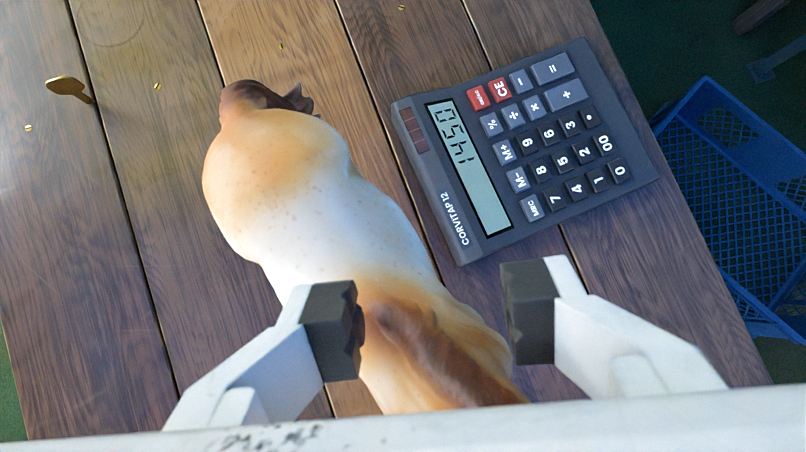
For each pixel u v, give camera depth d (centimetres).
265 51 39.2
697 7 137.5
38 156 37.2
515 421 5.3
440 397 9.4
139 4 39.7
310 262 12.3
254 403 7.4
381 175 37.6
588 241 37.2
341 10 40.1
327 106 38.5
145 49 39.0
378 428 5.6
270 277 13.1
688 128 130.9
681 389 6.2
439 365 9.7
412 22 40.1
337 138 13.5
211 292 35.7
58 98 38.0
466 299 36.1
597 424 5.1
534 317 8.8
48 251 35.9
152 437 6.1
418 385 10.1
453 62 39.5
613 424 5.1
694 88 114.5
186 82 38.6
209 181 14.0
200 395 7.6
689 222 37.6
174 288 35.7
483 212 34.4
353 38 39.7
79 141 37.5
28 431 33.7
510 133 36.9
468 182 34.8
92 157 37.3
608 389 7.0
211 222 36.7
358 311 10.8
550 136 36.5
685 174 127.9
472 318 12.3
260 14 39.8
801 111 132.6
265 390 8.4
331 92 38.8
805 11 138.2
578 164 36.7
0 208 36.4
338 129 38.2
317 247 12.3
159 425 34.0
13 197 36.6
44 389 34.2
